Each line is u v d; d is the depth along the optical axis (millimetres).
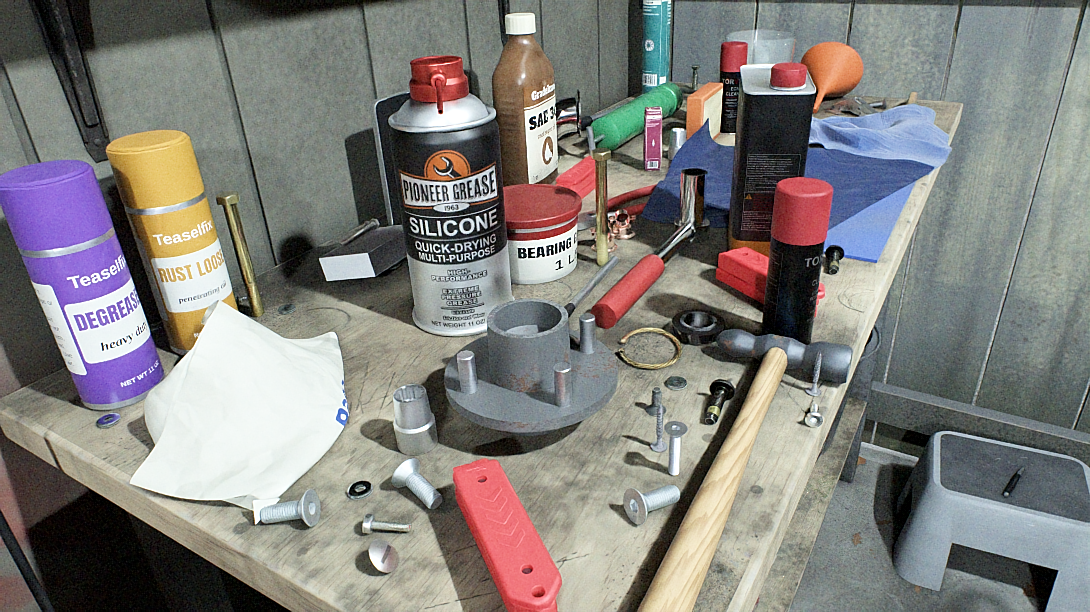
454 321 675
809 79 708
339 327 707
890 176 1008
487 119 614
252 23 760
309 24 821
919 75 1448
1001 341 1579
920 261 1598
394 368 637
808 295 599
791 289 596
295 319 725
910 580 1494
